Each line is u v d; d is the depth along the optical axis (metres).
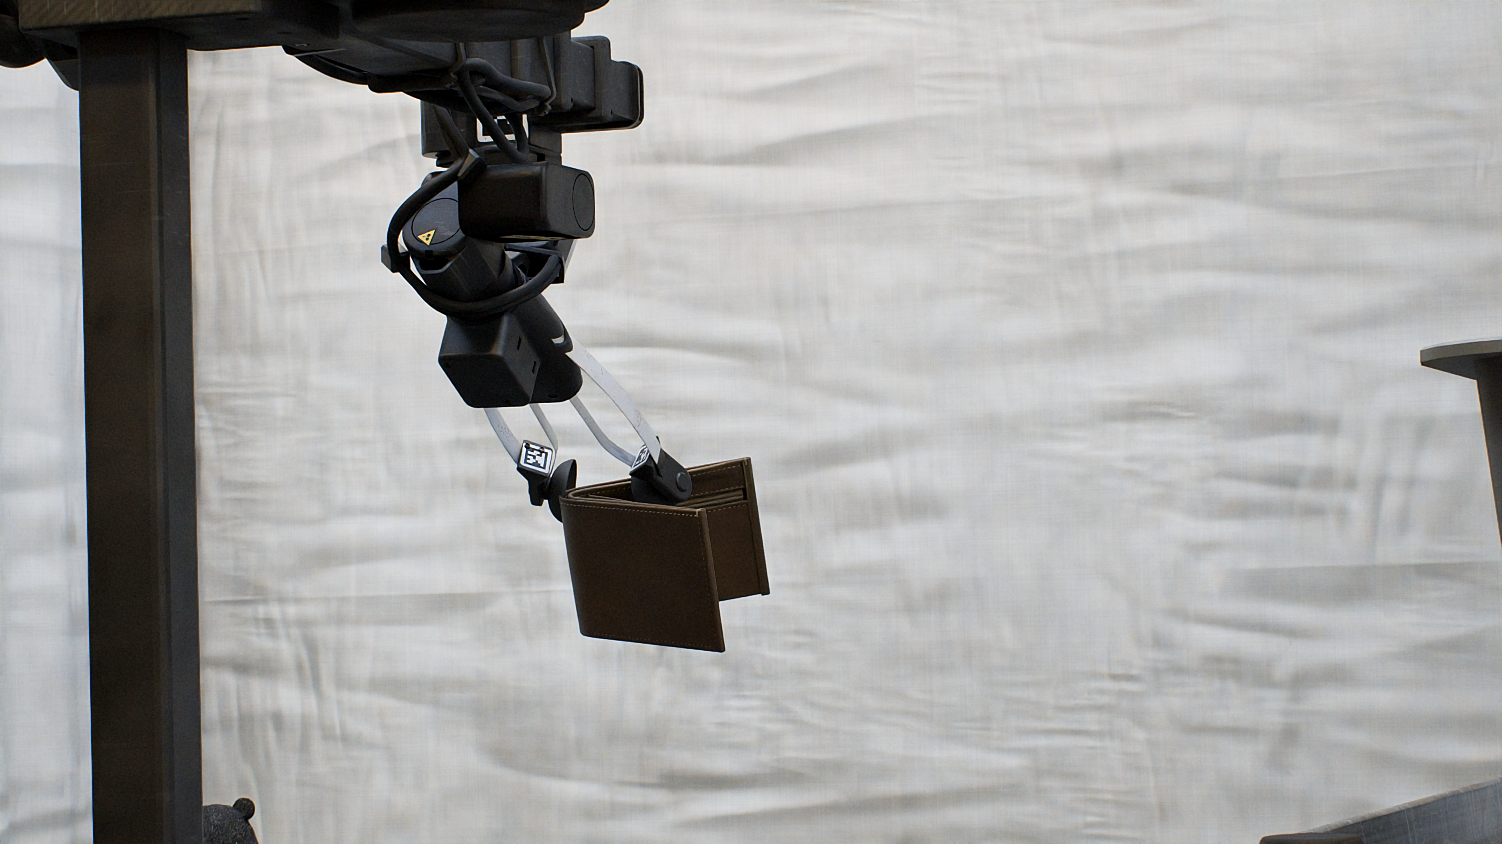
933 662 2.851
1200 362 2.777
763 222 2.923
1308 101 2.762
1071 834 2.816
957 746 2.842
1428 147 2.725
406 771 3.014
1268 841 0.985
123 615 1.655
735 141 2.932
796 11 2.915
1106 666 2.810
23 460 2.960
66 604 2.990
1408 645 2.716
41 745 2.959
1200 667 2.768
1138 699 2.794
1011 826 2.831
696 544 2.289
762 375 2.919
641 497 2.342
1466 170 2.719
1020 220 2.845
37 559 2.965
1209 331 2.775
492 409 2.317
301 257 3.066
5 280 2.954
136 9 1.647
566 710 2.959
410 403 3.027
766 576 2.401
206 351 3.106
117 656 1.655
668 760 2.931
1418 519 2.716
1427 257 2.722
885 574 2.867
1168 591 2.784
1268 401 2.762
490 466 3.004
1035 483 2.834
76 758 3.003
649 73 2.956
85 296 1.668
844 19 2.897
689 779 2.919
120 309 1.662
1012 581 2.838
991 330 2.850
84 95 1.672
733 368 2.924
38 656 2.961
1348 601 2.740
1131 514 2.801
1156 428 2.793
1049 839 2.821
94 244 1.667
